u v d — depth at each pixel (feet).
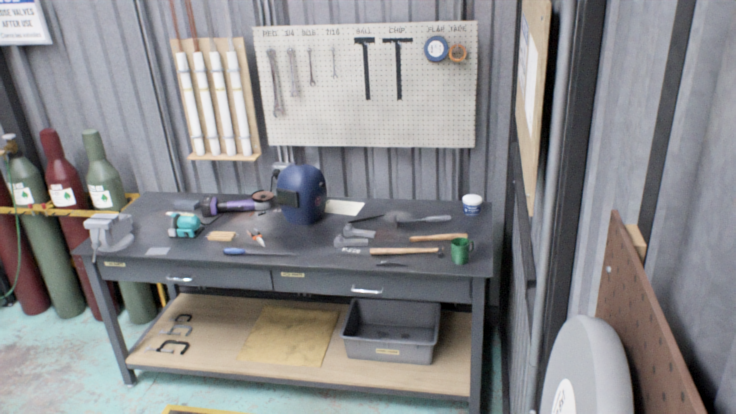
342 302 11.515
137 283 11.600
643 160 2.198
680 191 1.791
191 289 12.230
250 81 9.679
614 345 1.420
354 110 9.500
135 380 10.375
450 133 9.371
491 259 8.083
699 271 1.550
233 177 10.905
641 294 1.419
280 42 9.204
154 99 10.196
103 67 10.348
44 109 11.087
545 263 3.625
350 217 9.488
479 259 8.101
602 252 2.875
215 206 9.700
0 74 10.529
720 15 1.546
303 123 9.781
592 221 3.023
